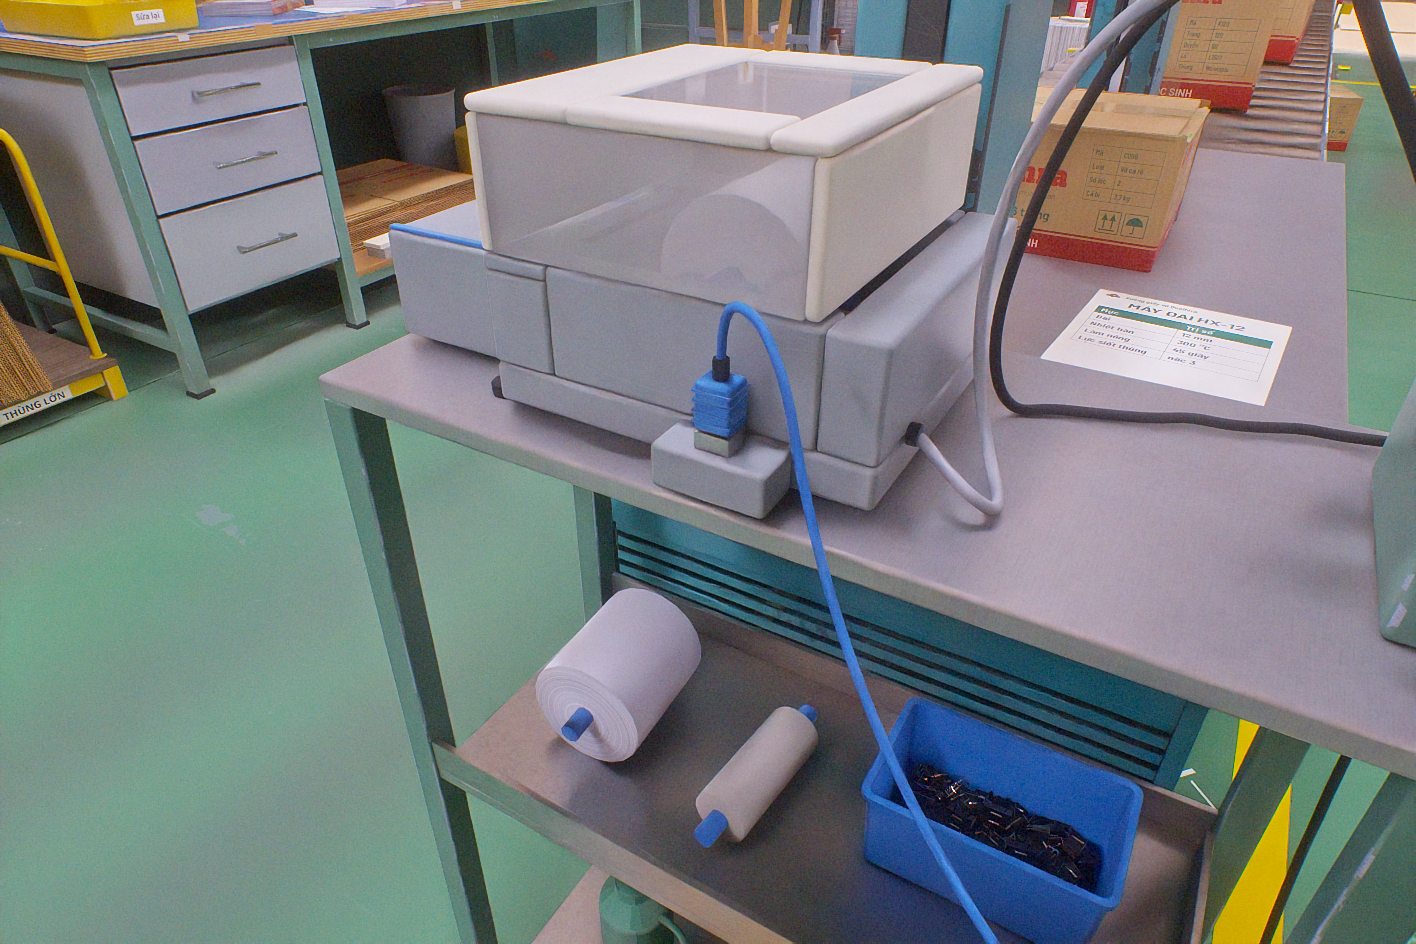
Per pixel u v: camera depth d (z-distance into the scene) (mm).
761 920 578
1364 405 2186
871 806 611
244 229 2213
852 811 682
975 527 410
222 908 1107
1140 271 832
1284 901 615
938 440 476
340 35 2298
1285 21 1820
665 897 624
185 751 1311
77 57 1813
